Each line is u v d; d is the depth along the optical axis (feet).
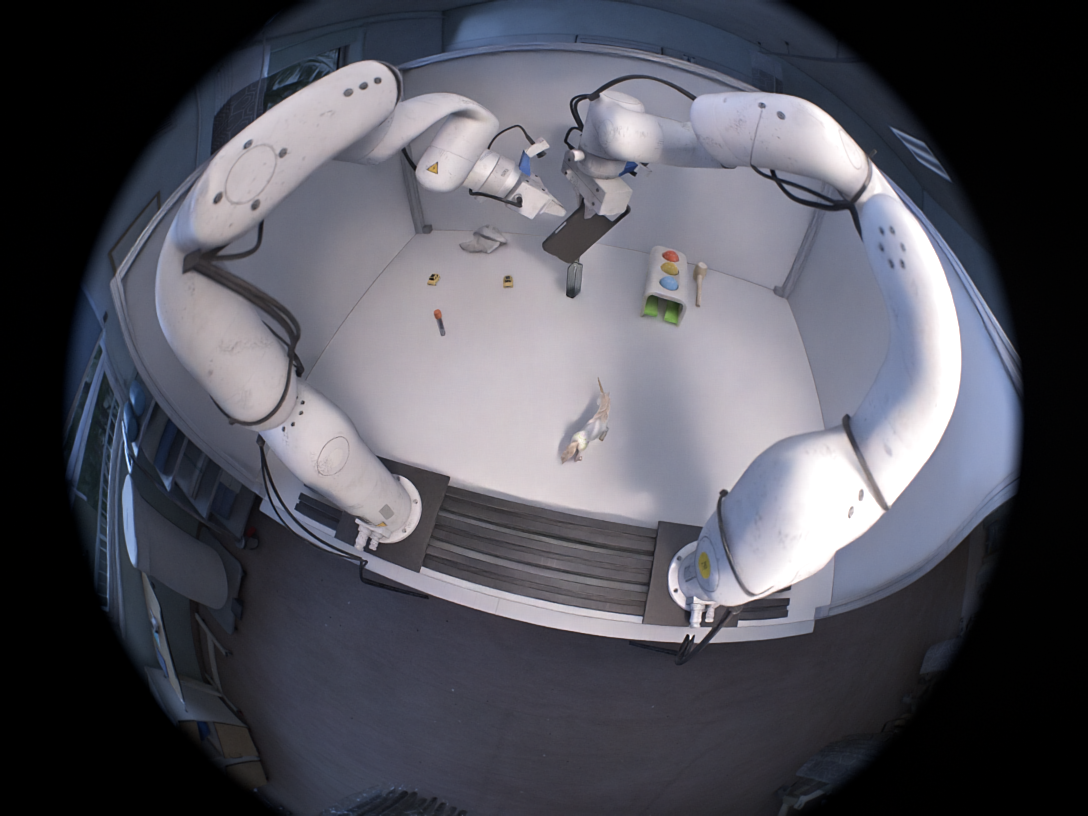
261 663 2.917
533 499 2.089
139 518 1.250
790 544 0.558
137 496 1.401
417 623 3.806
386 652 3.534
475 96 2.218
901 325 0.335
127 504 1.042
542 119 2.402
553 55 1.717
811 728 1.943
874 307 1.601
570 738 2.957
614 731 2.988
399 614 3.850
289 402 0.874
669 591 1.635
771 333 2.889
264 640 3.210
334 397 2.474
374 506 1.485
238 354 0.628
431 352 2.691
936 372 0.250
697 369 2.617
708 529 0.932
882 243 0.292
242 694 2.165
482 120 1.068
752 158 0.616
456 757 2.690
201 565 2.731
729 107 0.512
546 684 3.427
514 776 2.538
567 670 3.532
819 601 1.593
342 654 3.413
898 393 0.406
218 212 0.285
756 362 2.680
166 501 2.818
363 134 0.529
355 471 1.257
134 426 1.418
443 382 2.537
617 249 3.479
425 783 2.244
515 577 1.722
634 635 1.657
